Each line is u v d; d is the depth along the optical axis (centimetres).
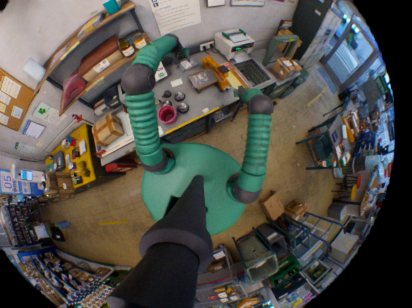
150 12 66.2
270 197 123.9
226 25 98.4
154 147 39.3
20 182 67.5
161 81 118.4
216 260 109.6
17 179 60.0
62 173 108.9
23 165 96.8
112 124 95.8
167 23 80.9
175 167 57.2
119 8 41.2
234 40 93.4
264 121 32.8
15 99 41.7
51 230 140.5
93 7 41.1
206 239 6.4
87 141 131.2
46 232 133.2
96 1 38.1
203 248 5.6
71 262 114.4
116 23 62.8
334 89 145.7
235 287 44.0
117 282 75.4
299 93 169.5
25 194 68.3
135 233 154.1
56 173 98.8
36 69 36.9
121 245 148.2
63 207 187.7
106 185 186.5
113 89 113.5
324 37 65.7
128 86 27.4
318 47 93.6
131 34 73.9
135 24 71.2
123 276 101.1
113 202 175.6
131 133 106.5
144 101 30.8
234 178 50.8
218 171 53.4
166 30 87.4
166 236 6.2
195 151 57.8
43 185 75.7
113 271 107.9
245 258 77.1
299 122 156.7
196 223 8.0
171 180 55.8
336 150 65.2
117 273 110.9
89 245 150.6
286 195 131.0
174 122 103.5
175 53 53.5
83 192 190.2
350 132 55.0
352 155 88.1
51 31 34.0
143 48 29.9
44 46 38.5
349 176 67.7
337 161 62.9
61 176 104.8
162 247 5.3
